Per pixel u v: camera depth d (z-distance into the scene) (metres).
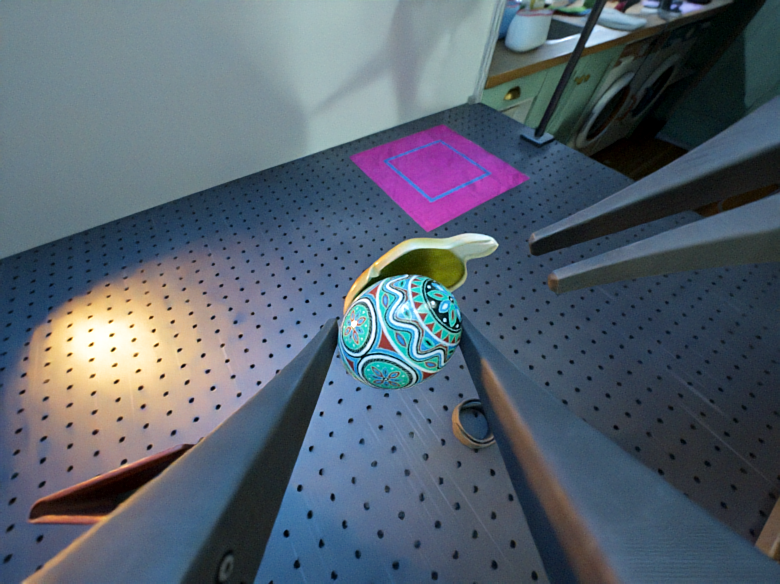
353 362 0.096
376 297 0.093
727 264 0.074
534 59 1.043
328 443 0.295
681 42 1.757
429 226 0.486
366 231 0.484
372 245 0.461
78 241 0.467
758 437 0.297
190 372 0.338
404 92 0.646
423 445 0.294
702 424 0.305
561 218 0.501
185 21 0.378
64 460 0.285
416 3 0.526
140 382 0.331
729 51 1.907
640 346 0.358
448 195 0.537
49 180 0.412
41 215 0.435
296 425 0.068
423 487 0.273
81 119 0.387
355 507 0.264
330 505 0.265
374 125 0.664
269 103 0.506
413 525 0.256
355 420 0.308
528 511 0.051
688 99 2.171
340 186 0.554
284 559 0.243
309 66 0.500
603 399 0.321
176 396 0.322
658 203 0.082
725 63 1.945
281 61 0.472
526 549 0.247
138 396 0.322
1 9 0.295
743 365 0.343
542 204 0.523
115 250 0.455
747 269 0.433
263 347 0.357
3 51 0.314
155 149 0.459
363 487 0.273
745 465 0.282
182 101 0.435
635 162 2.227
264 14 0.418
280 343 0.361
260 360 0.347
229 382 0.332
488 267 0.434
